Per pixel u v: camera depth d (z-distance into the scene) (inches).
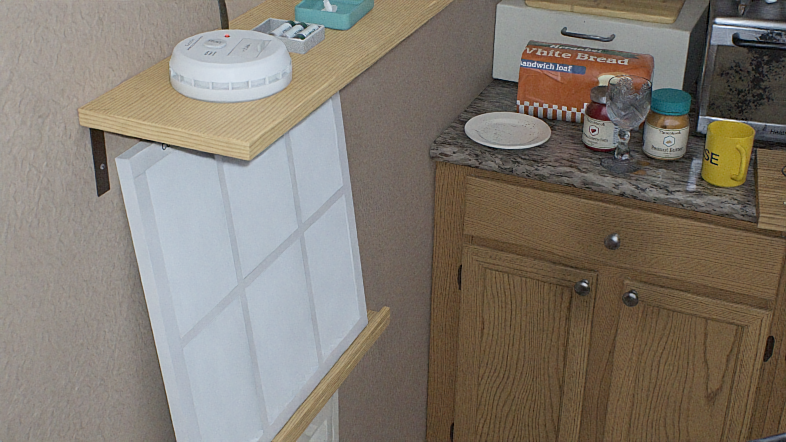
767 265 80.78
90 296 50.05
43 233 46.15
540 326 91.08
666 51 91.11
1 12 41.36
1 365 45.39
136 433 55.96
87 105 46.70
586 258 86.33
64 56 45.13
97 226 49.48
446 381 97.91
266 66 47.11
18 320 45.80
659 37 90.85
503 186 86.50
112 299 51.68
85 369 50.83
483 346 94.16
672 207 82.70
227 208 56.86
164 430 58.45
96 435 52.72
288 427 63.50
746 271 81.61
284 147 61.89
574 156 85.40
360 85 72.67
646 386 89.55
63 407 49.86
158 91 48.10
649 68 87.59
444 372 97.57
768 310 82.53
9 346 45.61
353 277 71.11
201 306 55.95
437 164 88.97
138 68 49.93
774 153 83.84
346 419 82.50
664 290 84.88
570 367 91.17
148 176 51.36
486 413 97.06
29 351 46.86
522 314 91.27
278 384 63.94
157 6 50.31
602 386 91.77
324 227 67.17
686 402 88.73
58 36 44.55
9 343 45.57
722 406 87.61
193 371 55.81
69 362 49.60
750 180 82.31
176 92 48.04
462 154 86.24
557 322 90.28
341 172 68.07
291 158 62.31
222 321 57.98
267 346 62.09
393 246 84.27
